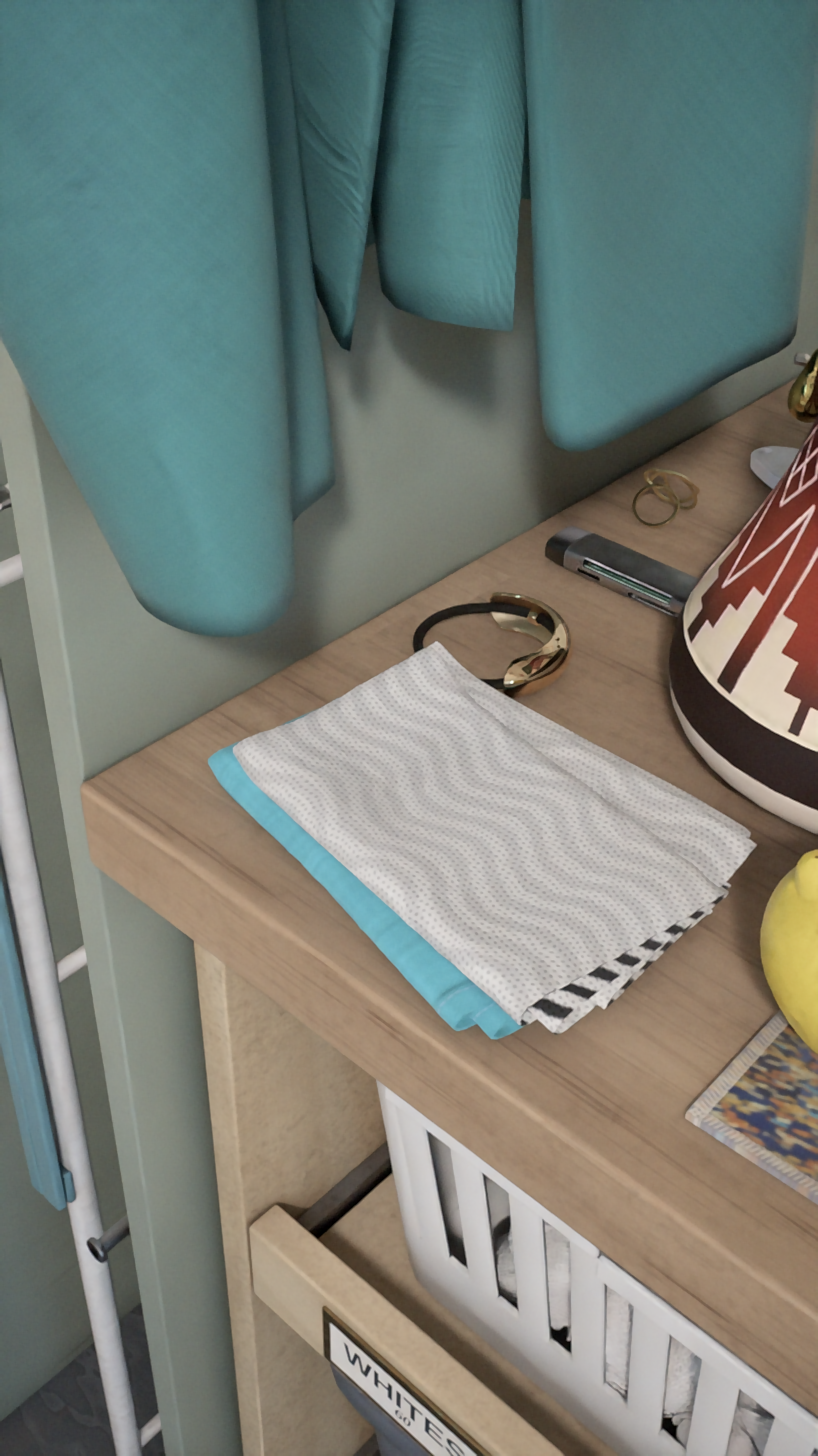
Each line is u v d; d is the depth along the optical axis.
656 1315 0.544
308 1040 0.655
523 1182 0.428
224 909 0.481
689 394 0.486
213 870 0.482
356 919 0.458
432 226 0.431
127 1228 0.753
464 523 0.624
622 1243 0.407
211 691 0.550
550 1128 0.407
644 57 0.409
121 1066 0.616
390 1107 0.617
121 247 0.351
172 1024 0.624
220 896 0.479
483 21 0.399
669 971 0.451
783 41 0.430
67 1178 0.767
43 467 0.448
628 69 0.405
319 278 0.438
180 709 0.541
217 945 0.496
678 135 0.430
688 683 0.506
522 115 0.410
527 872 0.458
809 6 0.428
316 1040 0.661
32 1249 1.203
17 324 0.375
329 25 0.376
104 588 0.488
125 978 0.586
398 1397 0.644
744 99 0.436
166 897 0.506
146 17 0.321
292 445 0.447
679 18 0.412
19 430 0.443
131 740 0.529
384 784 0.490
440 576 0.628
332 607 0.582
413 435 0.573
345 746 0.503
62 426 0.395
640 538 0.654
